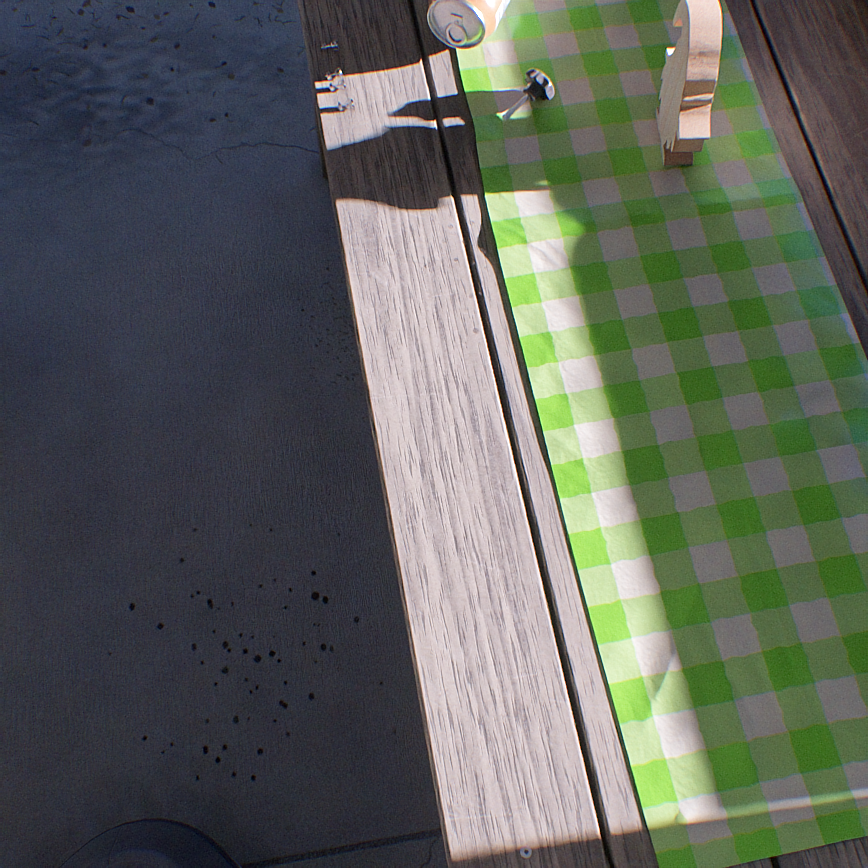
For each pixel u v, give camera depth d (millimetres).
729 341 929
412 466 877
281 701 1646
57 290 1941
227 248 1986
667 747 788
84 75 2147
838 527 861
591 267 958
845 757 787
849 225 985
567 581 839
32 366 1876
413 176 998
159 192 2034
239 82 2149
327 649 1680
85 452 1810
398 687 1658
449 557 846
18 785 1588
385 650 1682
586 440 888
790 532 858
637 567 844
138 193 2032
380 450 883
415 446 885
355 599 1715
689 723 795
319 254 1984
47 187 2033
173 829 1371
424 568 841
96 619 1693
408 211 982
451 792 773
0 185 2033
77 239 1987
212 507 1774
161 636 1684
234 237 1996
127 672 1659
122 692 1647
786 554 850
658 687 806
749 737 792
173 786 1592
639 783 777
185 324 1917
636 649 817
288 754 1614
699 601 834
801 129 1040
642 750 786
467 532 855
